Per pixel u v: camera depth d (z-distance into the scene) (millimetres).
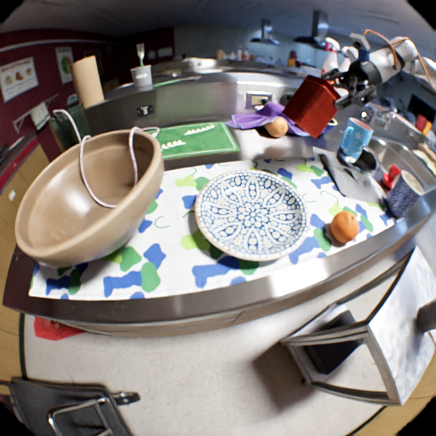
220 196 344
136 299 229
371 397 174
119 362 747
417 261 335
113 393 583
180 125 597
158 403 592
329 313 818
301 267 258
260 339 886
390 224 301
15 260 239
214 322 510
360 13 785
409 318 227
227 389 681
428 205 347
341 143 460
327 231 299
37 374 448
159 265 265
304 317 948
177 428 472
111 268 257
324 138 563
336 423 342
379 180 415
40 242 185
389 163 650
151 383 684
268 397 621
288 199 329
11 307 165
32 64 953
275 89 570
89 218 312
